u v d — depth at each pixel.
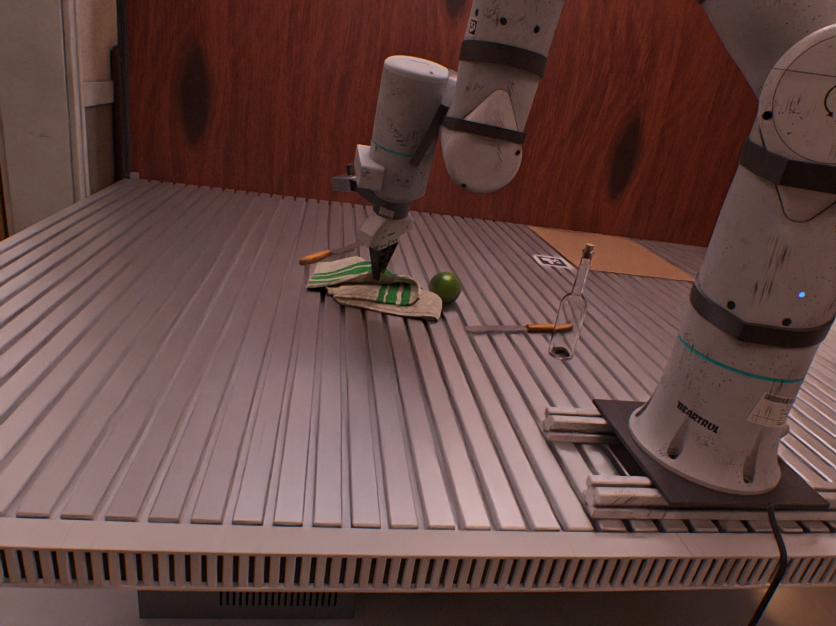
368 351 0.822
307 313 0.885
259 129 1.559
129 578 0.441
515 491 0.572
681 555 0.513
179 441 0.571
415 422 0.647
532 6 0.613
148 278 0.919
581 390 0.782
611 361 0.890
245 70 1.495
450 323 0.935
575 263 1.410
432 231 1.504
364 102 1.566
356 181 0.921
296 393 0.666
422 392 0.736
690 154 1.748
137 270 0.943
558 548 0.499
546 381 0.792
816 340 0.506
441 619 0.952
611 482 0.547
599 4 1.542
